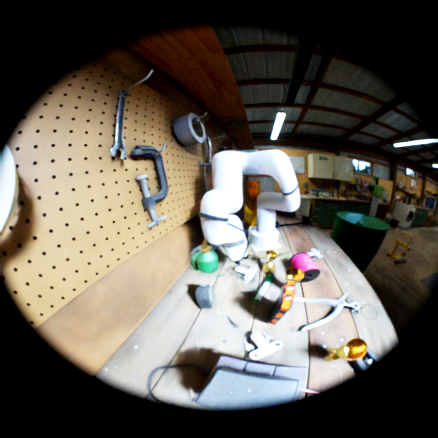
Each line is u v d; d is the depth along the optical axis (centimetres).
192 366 9.1
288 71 50.8
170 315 23.3
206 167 52.4
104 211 15.1
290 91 61.1
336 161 191.5
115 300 15.4
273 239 50.1
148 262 26.6
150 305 24.0
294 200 36.0
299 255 37.3
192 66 14.7
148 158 22.6
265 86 88.4
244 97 118.9
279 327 18.4
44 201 5.9
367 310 12.6
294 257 38.2
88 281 10.6
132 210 20.7
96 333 7.5
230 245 35.3
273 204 43.6
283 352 11.2
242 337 17.1
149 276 26.2
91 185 12.4
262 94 107.3
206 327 20.3
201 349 13.9
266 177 299.2
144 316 20.8
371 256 62.9
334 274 31.3
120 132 12.8
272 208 45.6
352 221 78.3
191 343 15.4
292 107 124.4
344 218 87.1
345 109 85.6
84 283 9.9
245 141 111.8
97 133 10.4
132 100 12.7
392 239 128.0
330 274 31.9
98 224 14.1
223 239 31.8
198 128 32.7
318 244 52.5
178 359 10.5
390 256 92.3
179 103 28.8
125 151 14.9
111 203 16.3
